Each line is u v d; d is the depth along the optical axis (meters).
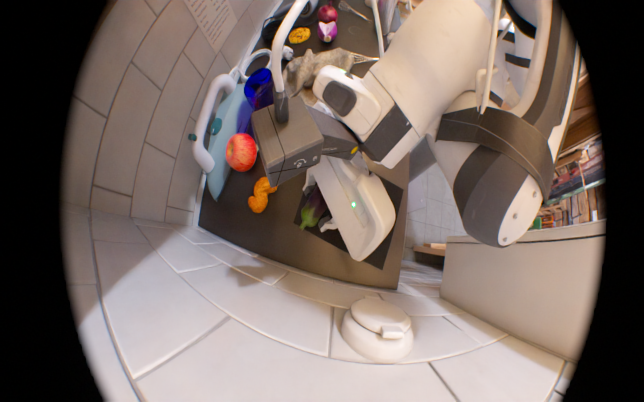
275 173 0.089
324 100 0.130
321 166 0.219
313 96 0.389
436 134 0.143
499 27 0.150
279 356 0.090
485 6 0.553
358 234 0.194
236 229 0.350
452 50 0.075
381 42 0.135
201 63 0.251
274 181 0.094
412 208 1.231
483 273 0.175
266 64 0.421
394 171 0.358
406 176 0.356
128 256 0.065
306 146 0.090
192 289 0.109
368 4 0.451
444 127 0.124
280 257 0.339
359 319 0.129
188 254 0.172
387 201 0.189
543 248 0.065
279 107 0.080
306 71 0.368
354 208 0.195
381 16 0.362
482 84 0.095
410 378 0.081
